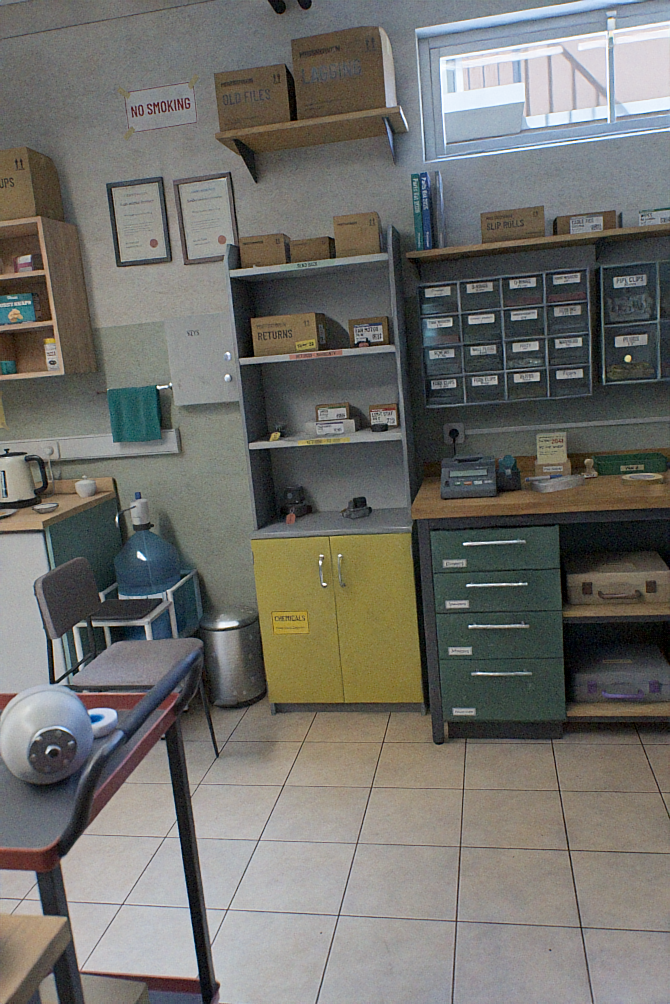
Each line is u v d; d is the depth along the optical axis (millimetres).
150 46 3111
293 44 2765
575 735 2834
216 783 2731
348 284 3131
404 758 2783
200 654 1373
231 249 2956
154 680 2502
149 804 2639
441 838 2319
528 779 2583
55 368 3227
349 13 2958
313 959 1903
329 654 3083
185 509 3479
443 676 2783
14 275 3119
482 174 2988
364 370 3188
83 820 1024
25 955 851
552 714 2740
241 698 3298
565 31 2933
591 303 3011
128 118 3180
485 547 2664
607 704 2765
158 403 3343
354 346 3024
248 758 2881
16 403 3523
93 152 3235
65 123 3232
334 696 3115
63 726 1198
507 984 1778
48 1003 1388
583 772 2594
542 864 2167
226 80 2823
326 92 2773
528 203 2980
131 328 3357
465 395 3000
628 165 2893
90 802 1021
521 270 3032
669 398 3029
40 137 3262
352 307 3146
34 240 3336
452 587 2712
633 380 2917
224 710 3291
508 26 2961
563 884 2081
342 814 2483
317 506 3339
